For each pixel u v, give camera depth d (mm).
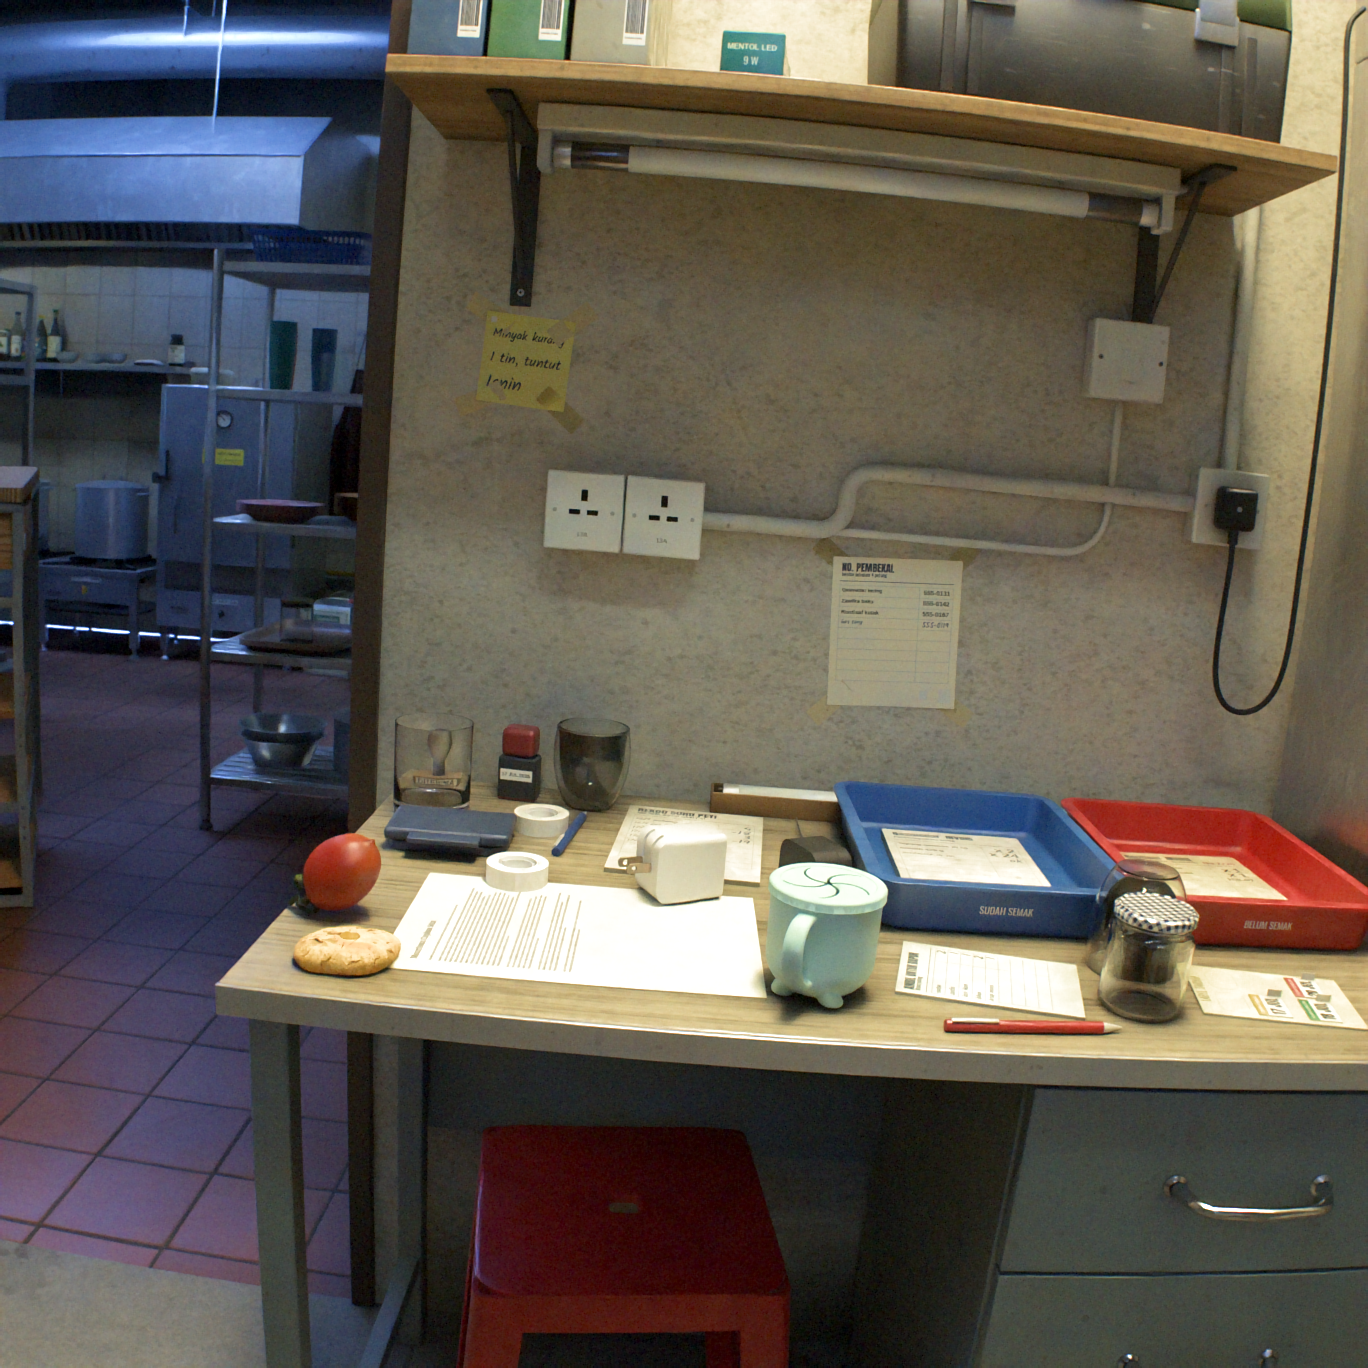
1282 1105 869
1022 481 1342
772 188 1310
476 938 973
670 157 1143
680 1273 1038
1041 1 1045
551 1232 1082
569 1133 1253
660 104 1112
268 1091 901
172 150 4944
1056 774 1421
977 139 1127
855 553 1380
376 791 1438
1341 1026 900
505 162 1309
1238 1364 913
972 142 1124
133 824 3376
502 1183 1152
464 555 1388
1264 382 1335
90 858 3079
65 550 6228
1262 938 1061
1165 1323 905
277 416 5395
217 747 4255
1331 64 1266
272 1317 940
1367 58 1209
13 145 5010
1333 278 1252
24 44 5239
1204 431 1347
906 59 1059
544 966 932
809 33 1278
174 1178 1788
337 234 3187
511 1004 865
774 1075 1445
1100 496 1342
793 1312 1555
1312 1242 891
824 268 1324
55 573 5543
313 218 5156
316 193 5152
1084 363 1333
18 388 6077
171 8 5713
